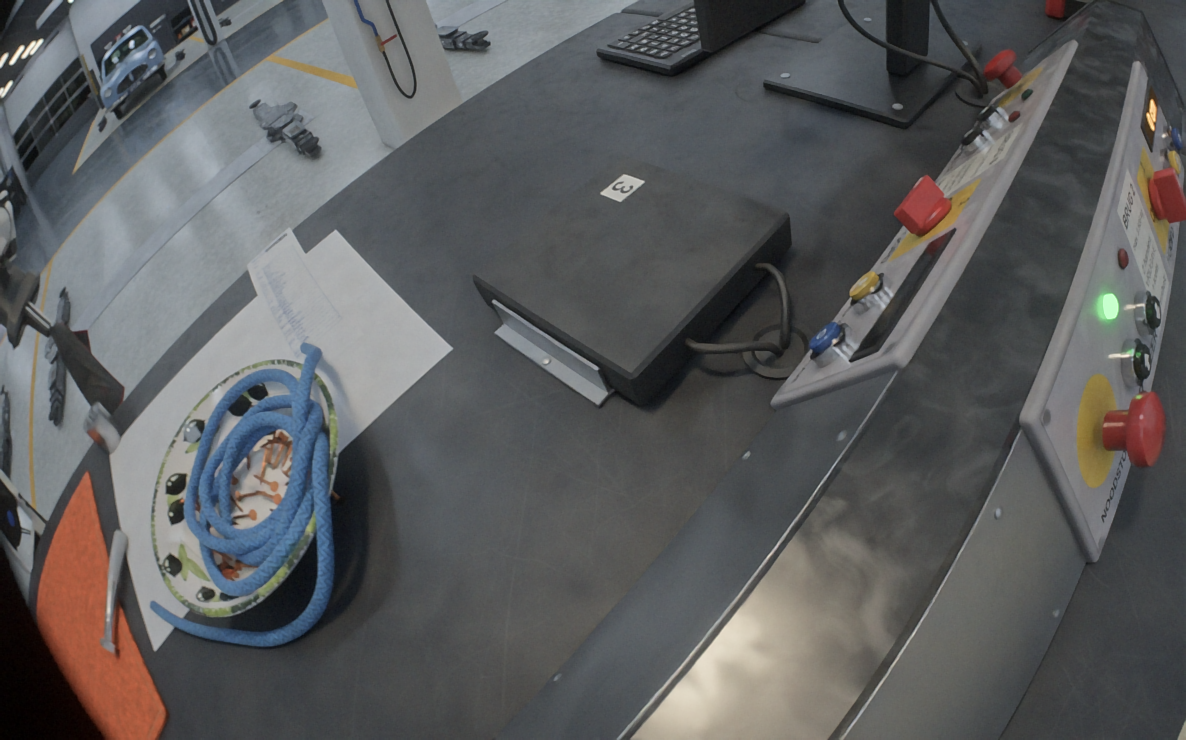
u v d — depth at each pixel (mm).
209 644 277
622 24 890
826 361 349
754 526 263
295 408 358
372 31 2287
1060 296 293
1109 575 279
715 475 366
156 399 458
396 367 455
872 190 535
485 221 575
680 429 391
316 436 352
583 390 416
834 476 246
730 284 431
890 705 187
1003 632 231
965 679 213
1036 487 254
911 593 205
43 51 7113
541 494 367
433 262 542
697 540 302
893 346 289
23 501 409
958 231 348
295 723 247
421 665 287
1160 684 223
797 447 304
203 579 294
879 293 370
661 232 465
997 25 769
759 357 423
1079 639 258
